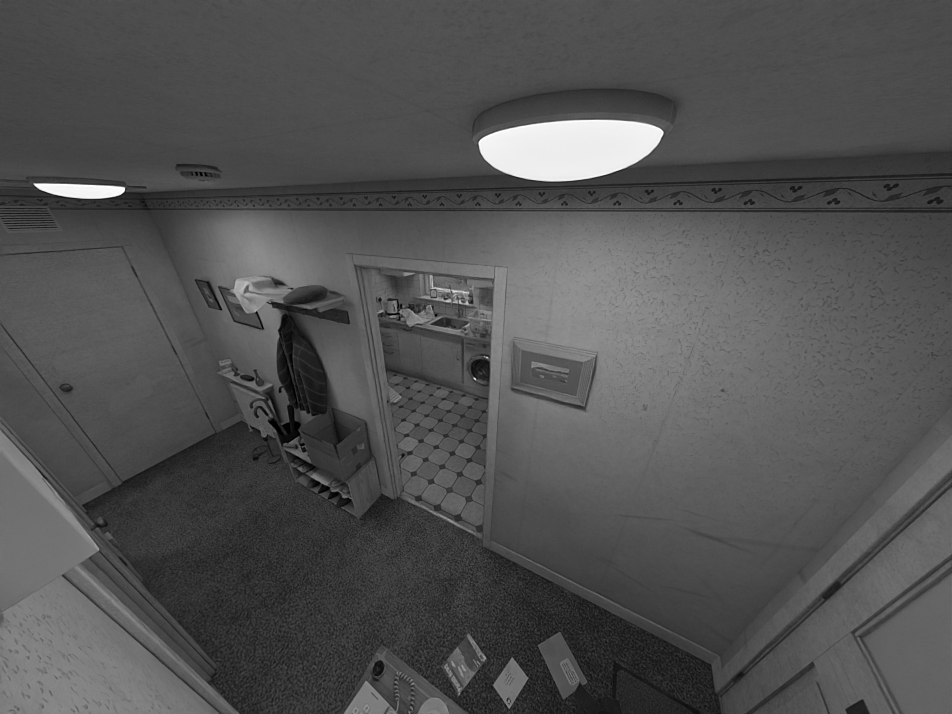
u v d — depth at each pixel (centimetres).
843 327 86.8
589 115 34.3
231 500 254.9
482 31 22.6
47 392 222.5
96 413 247.8
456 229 129.9
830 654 101.2
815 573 113.6
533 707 149.2
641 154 42.0
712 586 143.7
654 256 100.9
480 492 262.8
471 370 379.9
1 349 202.5
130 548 218.7
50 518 19.9
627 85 32.2
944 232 72.2
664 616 166.3
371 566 208.0
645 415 124.7
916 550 84.0
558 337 128.4
